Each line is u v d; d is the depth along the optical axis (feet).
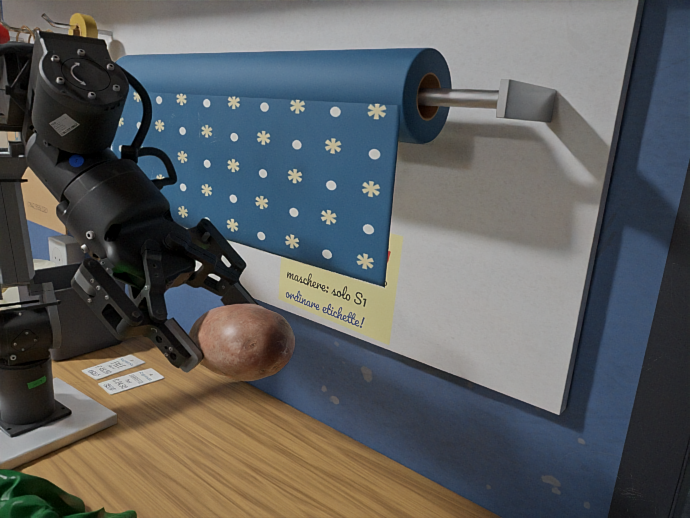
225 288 1.554
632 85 1.607
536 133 1.741
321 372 2.635
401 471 2.345
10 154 2.350
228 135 2.067
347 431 2.586
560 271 1.762
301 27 2.288
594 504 1.880
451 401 2.186
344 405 2.571
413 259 2.115
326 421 2.667
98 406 2.580
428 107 1.722
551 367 1.832
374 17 2.054
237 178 2.073
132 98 2.439
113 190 1.368
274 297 2.667
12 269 2.304
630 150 1.637
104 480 2.163
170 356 1.312
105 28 3.249
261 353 1.251
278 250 1.992
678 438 1.654
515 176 1.806
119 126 2.550
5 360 2.304
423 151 2.012
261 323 1.280
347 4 2.123
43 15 2.917
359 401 2.506
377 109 1.617
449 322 2.057
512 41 1.743
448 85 1.720
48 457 2.276
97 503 2.038
